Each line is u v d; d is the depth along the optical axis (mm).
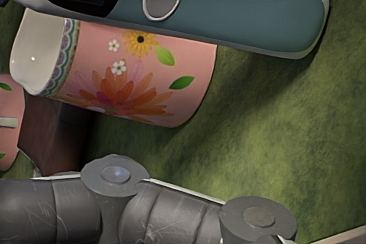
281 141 435
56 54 517
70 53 450
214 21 370
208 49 483
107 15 347
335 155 400
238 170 466
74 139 605
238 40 383
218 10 368
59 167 612
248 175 458
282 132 434
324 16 400
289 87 431
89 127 628
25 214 187
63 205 190
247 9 374
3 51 802
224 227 187
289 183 428
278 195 435
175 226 190
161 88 481
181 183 515
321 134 409
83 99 477
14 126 735
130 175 198
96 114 618
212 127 489
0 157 747
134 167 201
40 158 644
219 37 378
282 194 433
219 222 190
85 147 632
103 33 455
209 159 490
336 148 399
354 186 388
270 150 442
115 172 198
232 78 474
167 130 531
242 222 189
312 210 413
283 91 435
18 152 752
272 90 443
